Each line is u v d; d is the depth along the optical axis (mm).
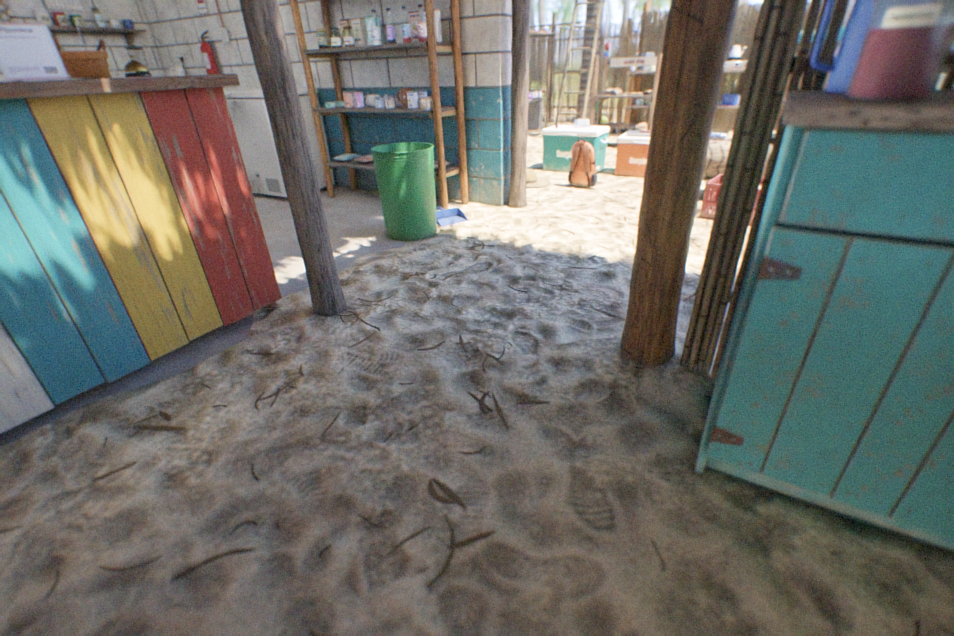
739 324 986
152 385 1642
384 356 1765
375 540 1078
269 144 3691
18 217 1319
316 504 1175
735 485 1184
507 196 3606
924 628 879
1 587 1008
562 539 1070
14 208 1307
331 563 1034
